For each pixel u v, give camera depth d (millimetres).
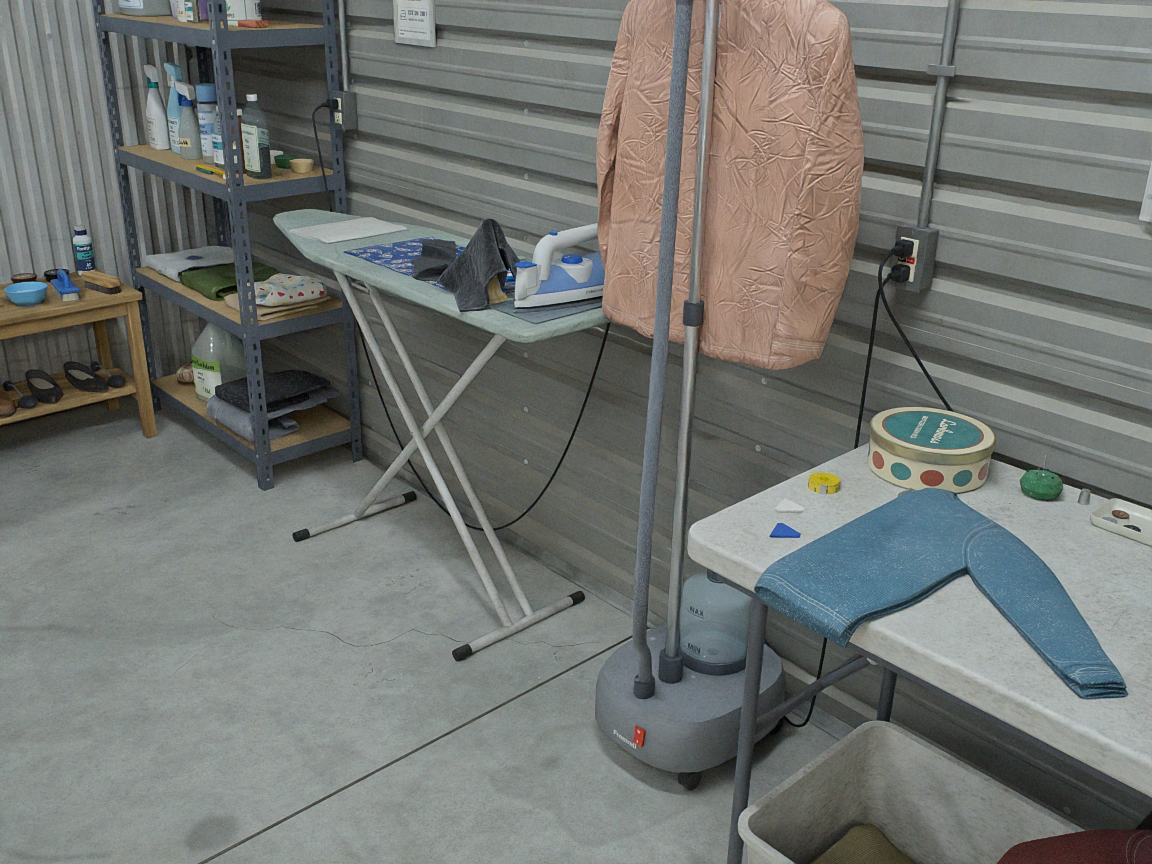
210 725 2360
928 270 1904
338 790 2183
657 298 1830
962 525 1634
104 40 3442
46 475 3447
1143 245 1649
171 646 2622
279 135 3489
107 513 3225
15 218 3597
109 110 3505
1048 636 1370
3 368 3715
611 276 2039
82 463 3530
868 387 2080
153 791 2174
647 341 2517
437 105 2853
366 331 2817
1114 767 1220
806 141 1701
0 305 3367
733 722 2152
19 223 3609
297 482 3430
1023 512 1715
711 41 1745
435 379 3185
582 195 2550
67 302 3428
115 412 3915
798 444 2242
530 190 2657
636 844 2066
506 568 2741
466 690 2485
